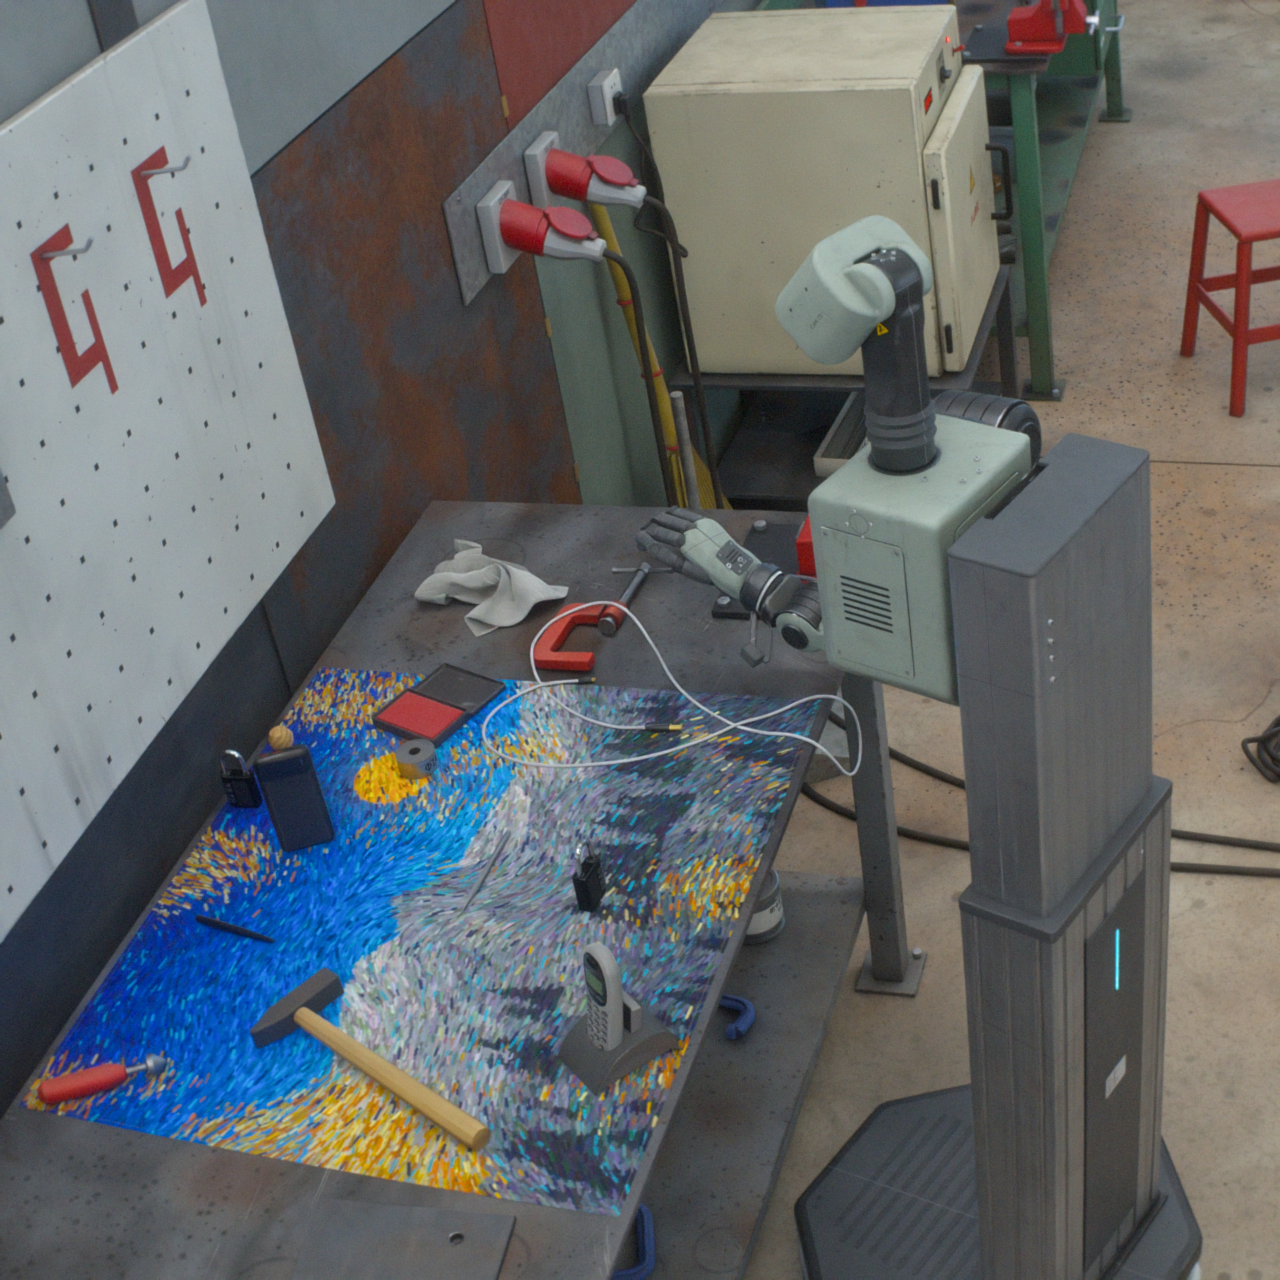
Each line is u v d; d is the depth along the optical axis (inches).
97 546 87.08
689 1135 108.44
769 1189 104.77
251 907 90.21
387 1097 78.99
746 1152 106.74
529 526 114.57
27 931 84.51
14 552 81.30
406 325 117.08
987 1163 85.94
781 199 148.92
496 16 126.48
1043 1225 85.80
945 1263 95.37
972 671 70.73
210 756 98.71
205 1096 80.43
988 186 161.01
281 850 93.37
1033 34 168.38
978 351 156.58
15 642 81.67
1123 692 75.42
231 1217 74.70
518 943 85.53
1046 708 70.03
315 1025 81.76
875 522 71.35
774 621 95.23
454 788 95.31
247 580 99.70
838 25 154.42
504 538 113.90
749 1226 102.39
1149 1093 89.83
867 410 72.31
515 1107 77.53
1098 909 77.77
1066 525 68.54
